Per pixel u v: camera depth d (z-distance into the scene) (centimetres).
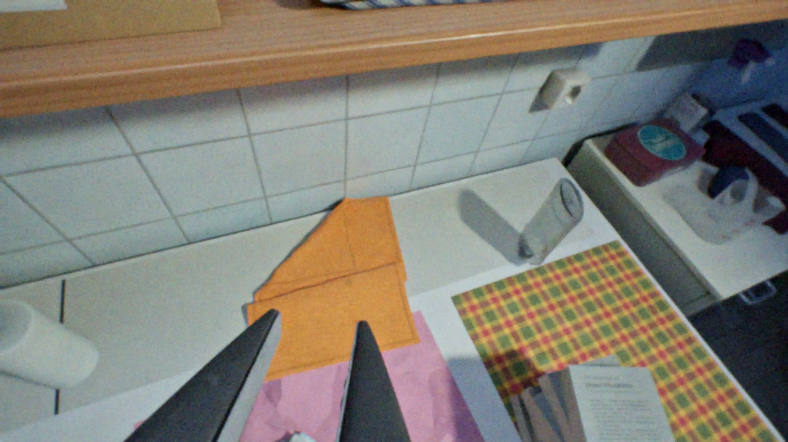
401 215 79.5
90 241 63.1
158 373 57.3
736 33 86.1
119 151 52.1
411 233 77.3
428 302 69.5
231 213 70.7
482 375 63.4
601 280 76.9
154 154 54.5
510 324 69.0
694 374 68.2
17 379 54.5
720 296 74.3
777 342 173.7
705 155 96.0
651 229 85.2
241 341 15.6
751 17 38.7
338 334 63.8
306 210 78.6
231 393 13.5
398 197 82.2
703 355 70.5
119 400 54.8
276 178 67.8
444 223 79.8
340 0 25.4
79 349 53.1
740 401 66.5
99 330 59.6
